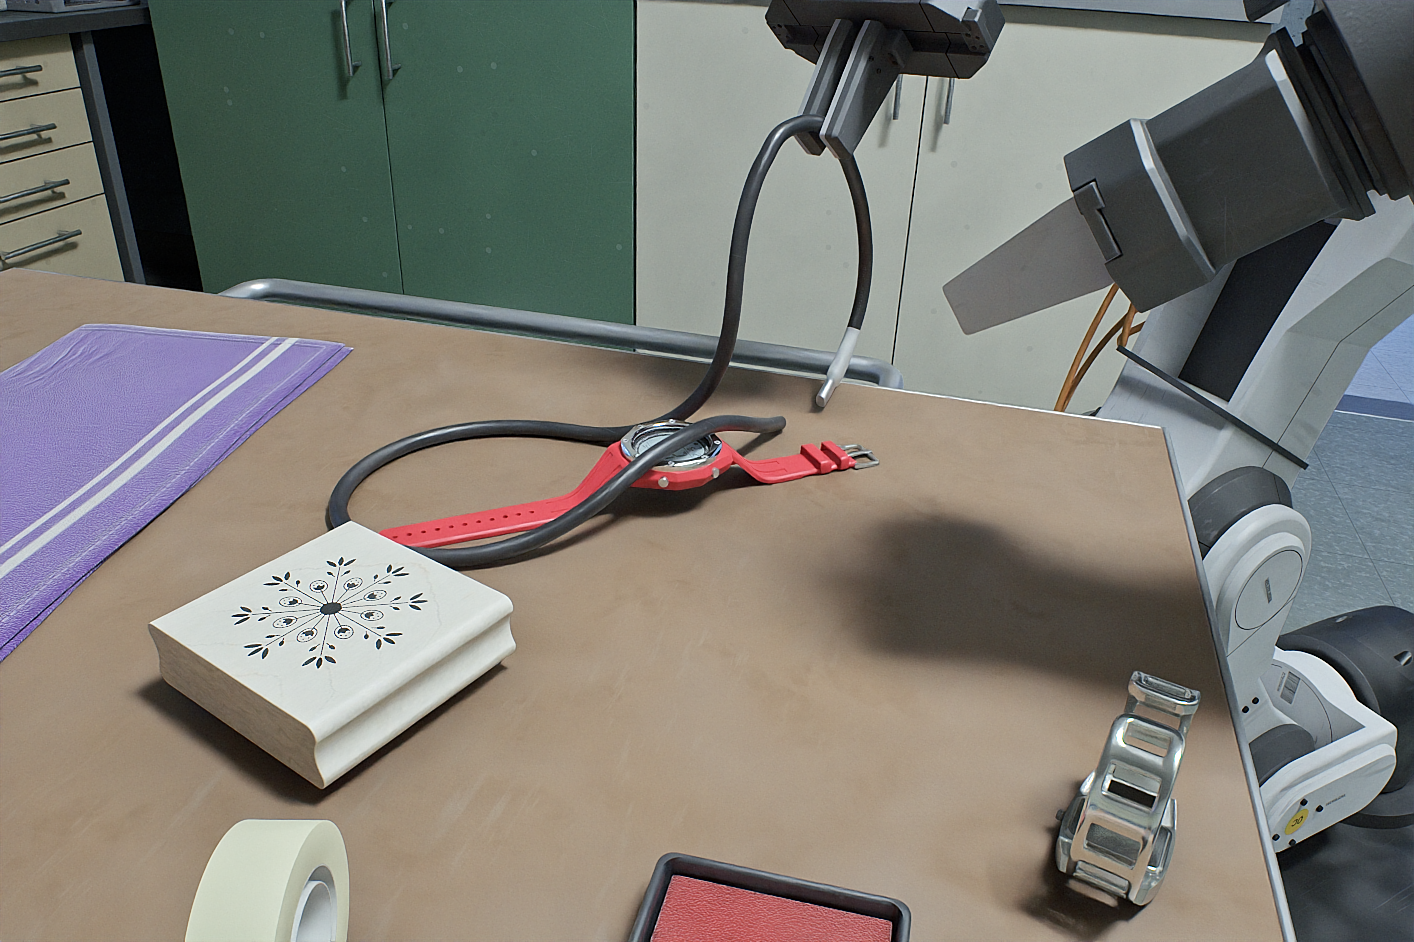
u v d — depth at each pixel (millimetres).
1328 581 1800
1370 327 708
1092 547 465
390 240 2346
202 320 668
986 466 530
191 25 2234
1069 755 348
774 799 326
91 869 291
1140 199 300
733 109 2015
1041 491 509
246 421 535
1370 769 960
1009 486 512
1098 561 455
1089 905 294
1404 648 1051
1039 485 514
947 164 1956
